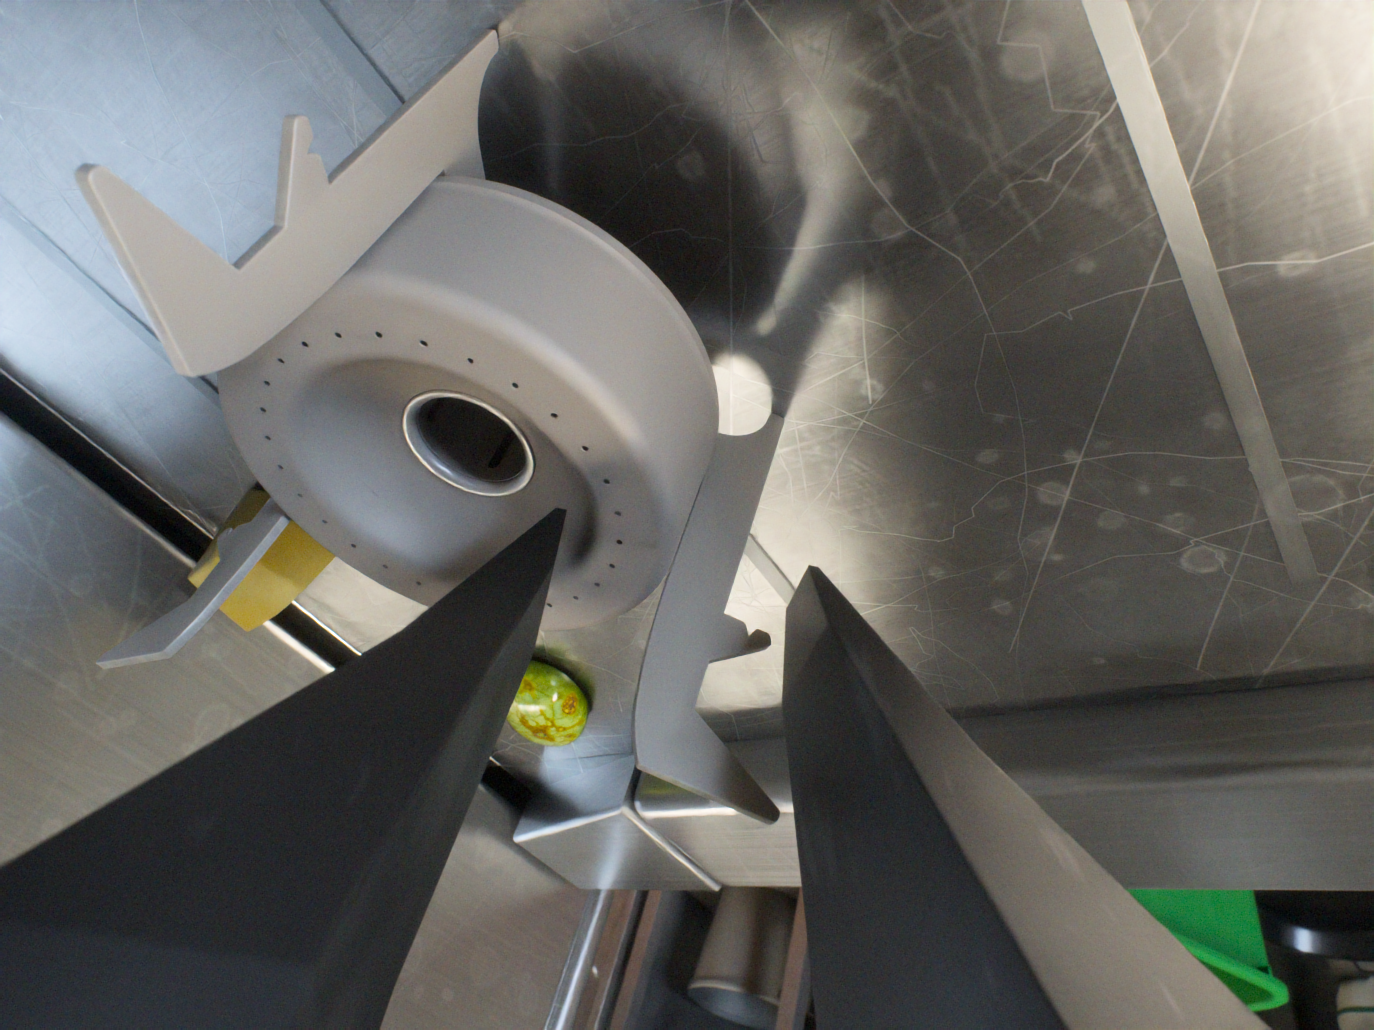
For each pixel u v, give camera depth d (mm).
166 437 213
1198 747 176
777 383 154
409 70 130
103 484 236
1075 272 126
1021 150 116
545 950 301
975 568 173
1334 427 132
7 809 196
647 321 114
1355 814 167
